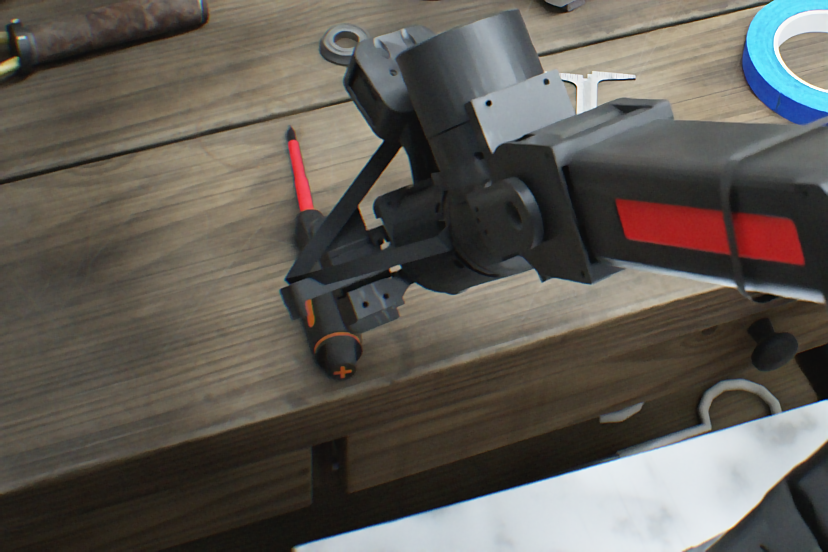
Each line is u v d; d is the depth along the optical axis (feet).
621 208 2.353
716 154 2.188
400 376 3.382
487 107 2.667
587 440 6.103
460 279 2.906
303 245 3.499
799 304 4.130
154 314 3.383
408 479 5.886
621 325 3.589
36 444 3.143
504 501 3.131
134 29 3.809
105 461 3.150
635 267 2.381
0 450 3.121
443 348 3.439
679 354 4.045
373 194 3.674
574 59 4.031
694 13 4.202
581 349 3.584
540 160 2.465
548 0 4.090
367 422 3.427
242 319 3.409
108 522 3.516
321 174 3.689
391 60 2.948
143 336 3.344
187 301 3.417
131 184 3.591
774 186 2.031
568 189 2.476
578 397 3.980
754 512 2.342
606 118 2.567
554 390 3.915
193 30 3.917
